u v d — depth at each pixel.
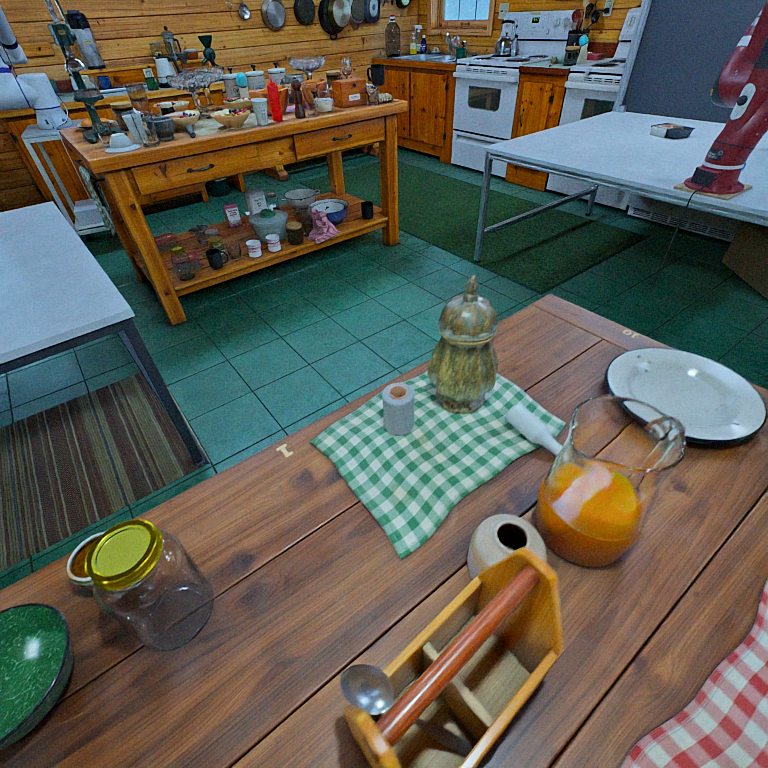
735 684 0.488
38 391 2.120
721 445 0.742
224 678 0.517
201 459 1.731
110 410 1.985
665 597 0.563
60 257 1.556
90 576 0.435
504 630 0.500
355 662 0.523
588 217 3.425
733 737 0.456
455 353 0.737
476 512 0.667
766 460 0.715
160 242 2.723
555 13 3.773
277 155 2.385
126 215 2.090
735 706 0.474
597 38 3.688
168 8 3.689
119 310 1.257
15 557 1.462
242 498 0.705
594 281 2.671
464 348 0.719
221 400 2.009
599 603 0.561
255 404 1.978
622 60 3.322
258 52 4.236
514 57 3.980
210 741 0.474
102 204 2.352
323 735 0.473
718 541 0.616
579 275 2.736
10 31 2.791
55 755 0.473
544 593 0.396
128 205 2.075
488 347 0.738
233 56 4.131
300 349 2.282
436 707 0.479
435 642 0.479
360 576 0.601
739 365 2.029
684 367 0.867
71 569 0.577
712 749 0.449
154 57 3.677
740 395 0.793
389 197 2.969
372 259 3.047
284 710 0.491
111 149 1.964
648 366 0.878
